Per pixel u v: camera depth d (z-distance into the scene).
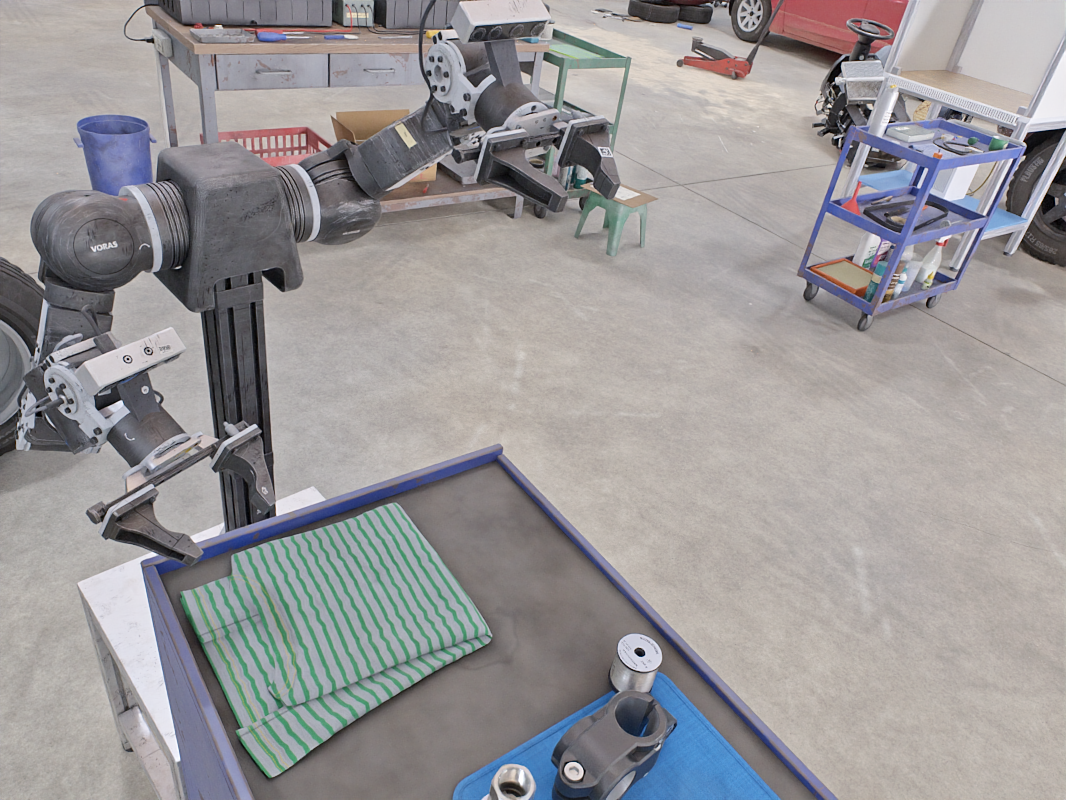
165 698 1.191
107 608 1.306
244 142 3.590
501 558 0.934
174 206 0.889
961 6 4.502
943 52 4.646
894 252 3.314
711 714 0.799
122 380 0.688
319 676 0.764
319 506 0.936
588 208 3.938
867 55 6.260
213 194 0.882
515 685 0.795
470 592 0.885
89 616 1.345
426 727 0.745
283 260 0.986
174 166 0.903
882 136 3.438
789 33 9.259
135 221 0.856
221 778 0.706
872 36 6.032
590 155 0.736
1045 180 4.449
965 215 3.725
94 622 1.334
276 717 0.725
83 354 0.733
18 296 1.990
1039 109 3.864
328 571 0.871
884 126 3.305
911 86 4.281
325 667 0.774
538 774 0.718
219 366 1.060
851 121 5.866
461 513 0.987
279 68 3.033
